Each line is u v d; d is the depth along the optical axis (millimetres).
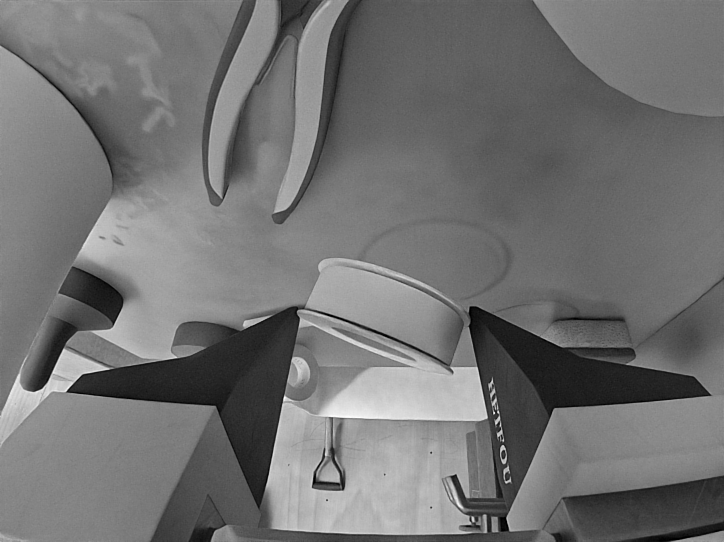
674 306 233
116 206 176
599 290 221
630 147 125
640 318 253
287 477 1348
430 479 1268
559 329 257
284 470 1364
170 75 113
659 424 51
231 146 131
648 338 285
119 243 205
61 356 1127
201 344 300
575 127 121
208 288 253
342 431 1417
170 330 340
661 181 137
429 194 158
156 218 184
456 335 105
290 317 110
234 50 94
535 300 238
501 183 149
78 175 125
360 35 100
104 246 212
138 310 301
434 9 92
